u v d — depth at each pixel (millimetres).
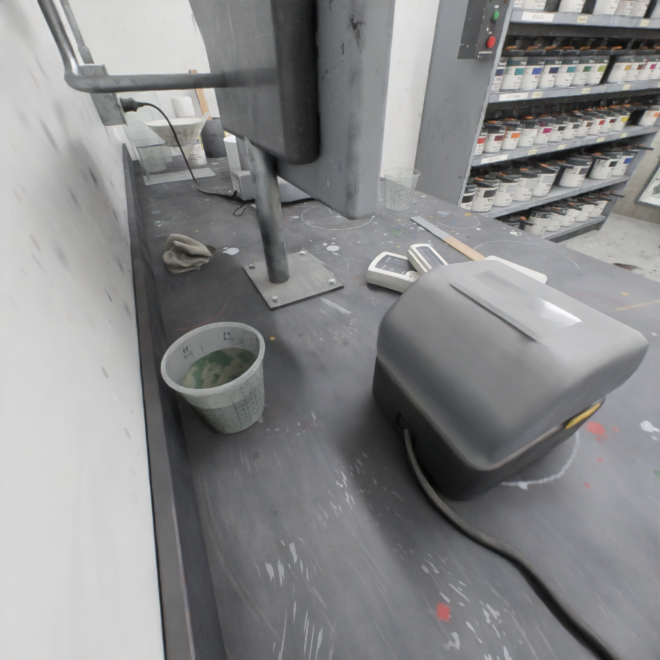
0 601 74
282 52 220
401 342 228
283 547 214
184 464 240
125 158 943
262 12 220
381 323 249
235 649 177
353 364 345
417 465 241
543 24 1337
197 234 634
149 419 227
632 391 309
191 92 1183
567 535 216
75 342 164
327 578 200
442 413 204
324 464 258
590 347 167
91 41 994
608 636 177
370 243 584
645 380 319
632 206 2941
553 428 213
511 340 179
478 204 1847
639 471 248
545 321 184
